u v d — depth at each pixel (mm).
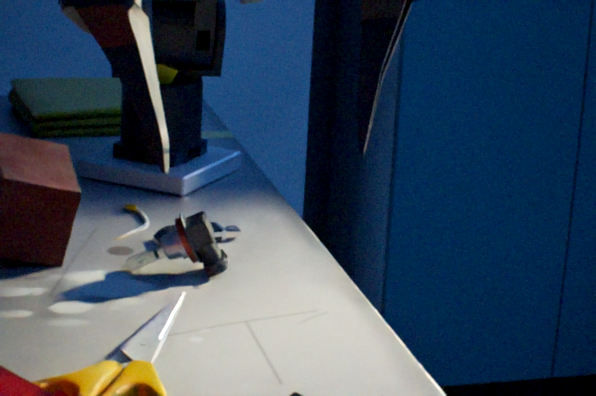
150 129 589
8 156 825
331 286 823
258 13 2407
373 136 2554
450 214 2491
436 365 2573
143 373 657
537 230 2546
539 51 2444
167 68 995
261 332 747
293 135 2490
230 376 689
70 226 818
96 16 576
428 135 2436
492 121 2460
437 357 2569
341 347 733
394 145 2441
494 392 2694
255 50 2425
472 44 2408
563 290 2598
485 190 2495
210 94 2424
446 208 2485
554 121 2491
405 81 2396
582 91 2489
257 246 887
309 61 2459
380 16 578
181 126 1003
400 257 2490
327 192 2866
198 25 959
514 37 2424
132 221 923
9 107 1221
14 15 2284
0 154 824
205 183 1010
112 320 751
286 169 2505
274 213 958
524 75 2450
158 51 967
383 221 2506
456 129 2446
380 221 2523
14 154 831
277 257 869
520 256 2552
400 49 2398
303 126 2491
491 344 2591
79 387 637
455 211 2491
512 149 2485
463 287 2540
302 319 769
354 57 2660
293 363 709
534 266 2566
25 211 805
